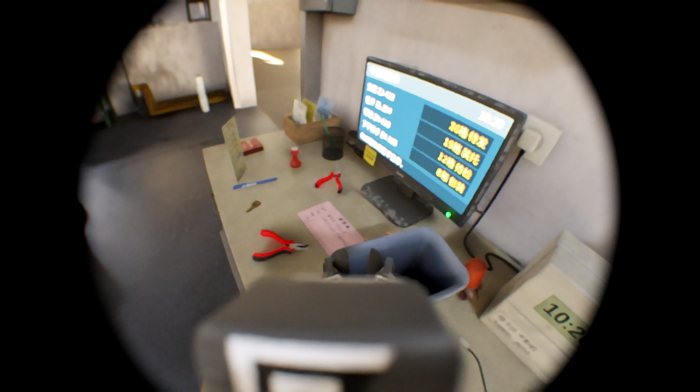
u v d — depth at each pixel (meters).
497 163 0.367
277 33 8.262
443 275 0.372
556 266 0.260
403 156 0.560
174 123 2.602
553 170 0.403
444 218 0.632
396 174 0.606
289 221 0.569
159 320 0.943
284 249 0.488
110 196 1.525
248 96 3.022
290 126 0.850
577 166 0.360
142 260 1.170
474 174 0.413
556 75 0.337
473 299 0.429
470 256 0.536
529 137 0.375
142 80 2.740
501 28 0.383
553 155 0.394
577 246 0.291
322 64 0.991
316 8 0.689
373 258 0.217
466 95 0.370
